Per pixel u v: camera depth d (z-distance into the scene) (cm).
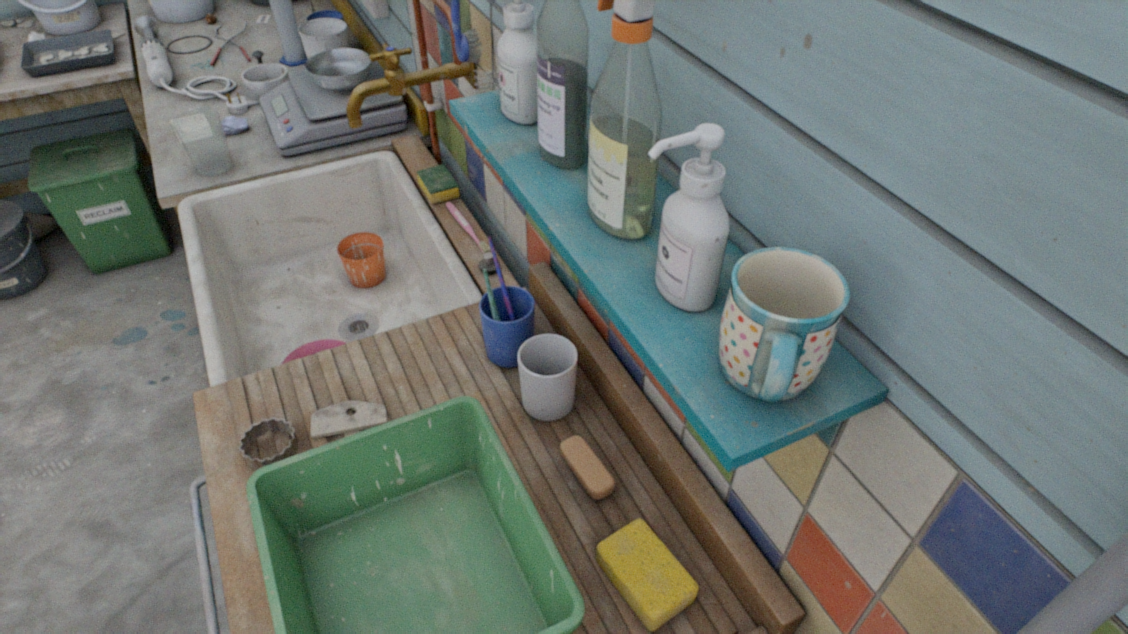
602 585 85.9
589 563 87.9
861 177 52.6
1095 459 42.4
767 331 49.7
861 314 56.5
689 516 90.6
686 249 57.8
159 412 218.3
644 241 69.4
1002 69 40.2
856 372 57.3
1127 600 37.8
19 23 242.1
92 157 246.5
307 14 221.0
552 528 90.8
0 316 247.9
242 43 205.6
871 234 52.9
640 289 64.4
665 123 74.0
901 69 46.2
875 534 63.6
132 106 226.2
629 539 85.3
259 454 99.2
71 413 217.8
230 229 153.8
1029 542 48.7
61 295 255.8
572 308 112.2
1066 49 36.8
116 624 172.1
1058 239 40.3
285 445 99.7
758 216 64.6
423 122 166.4
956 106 43.5
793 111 56.4
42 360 233.3
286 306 155.9
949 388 50.8
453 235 137.8
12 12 244.2
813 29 51.9
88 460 205.7
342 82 161.8
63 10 228.8
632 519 92.3
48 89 211.1
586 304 110.9
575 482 96.2
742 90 62.0
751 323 50.2
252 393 107.0
